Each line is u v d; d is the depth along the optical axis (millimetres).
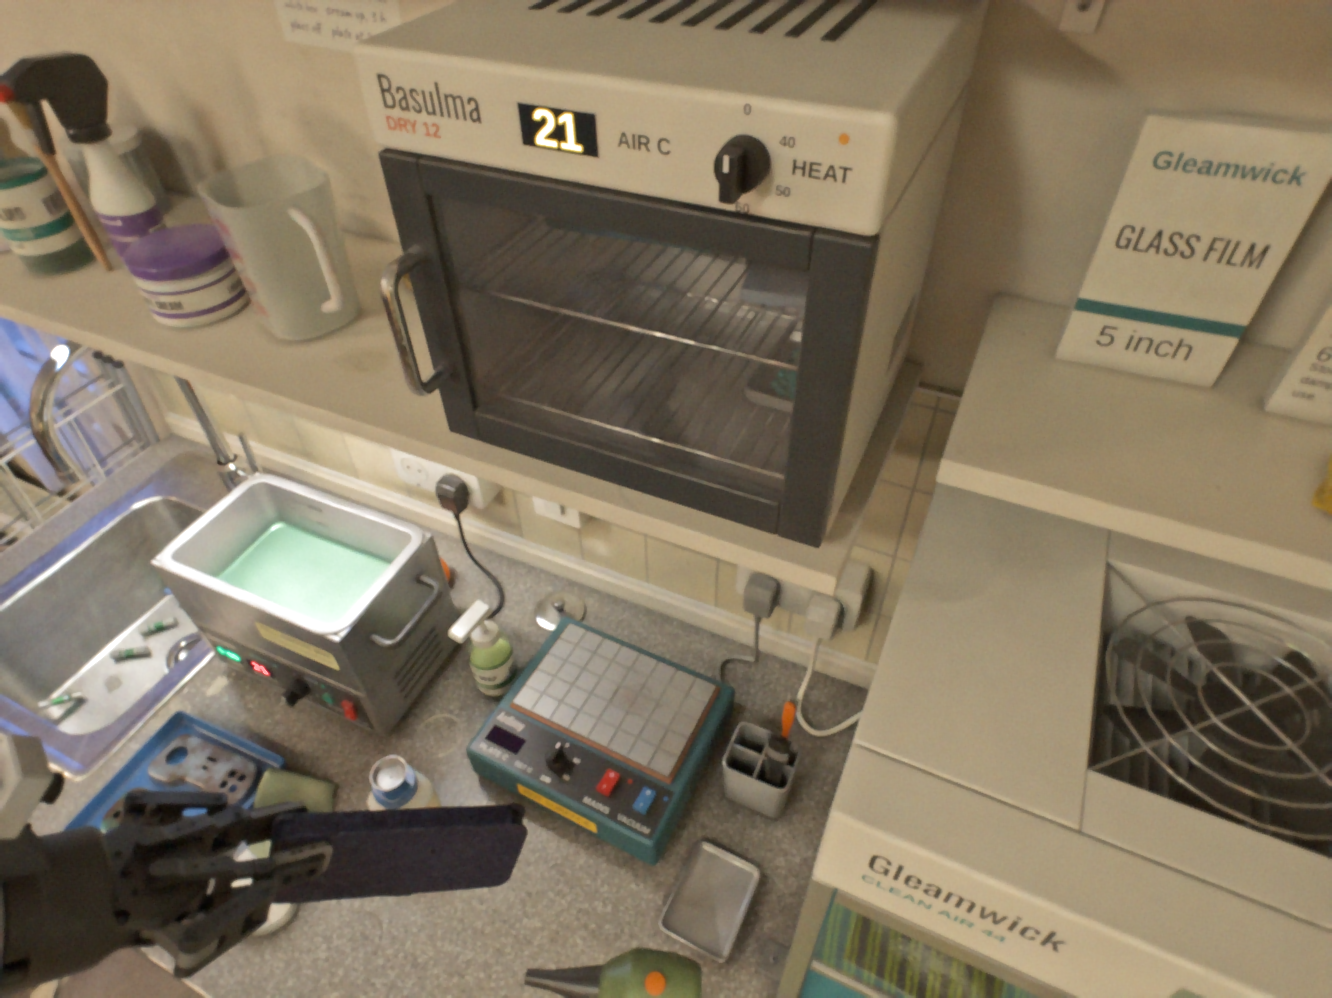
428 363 721
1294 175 446
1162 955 404
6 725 991
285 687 987
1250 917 414
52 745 971
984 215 604
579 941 805
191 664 1051
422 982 781
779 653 1038
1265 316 566
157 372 1314
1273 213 461
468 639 1073
